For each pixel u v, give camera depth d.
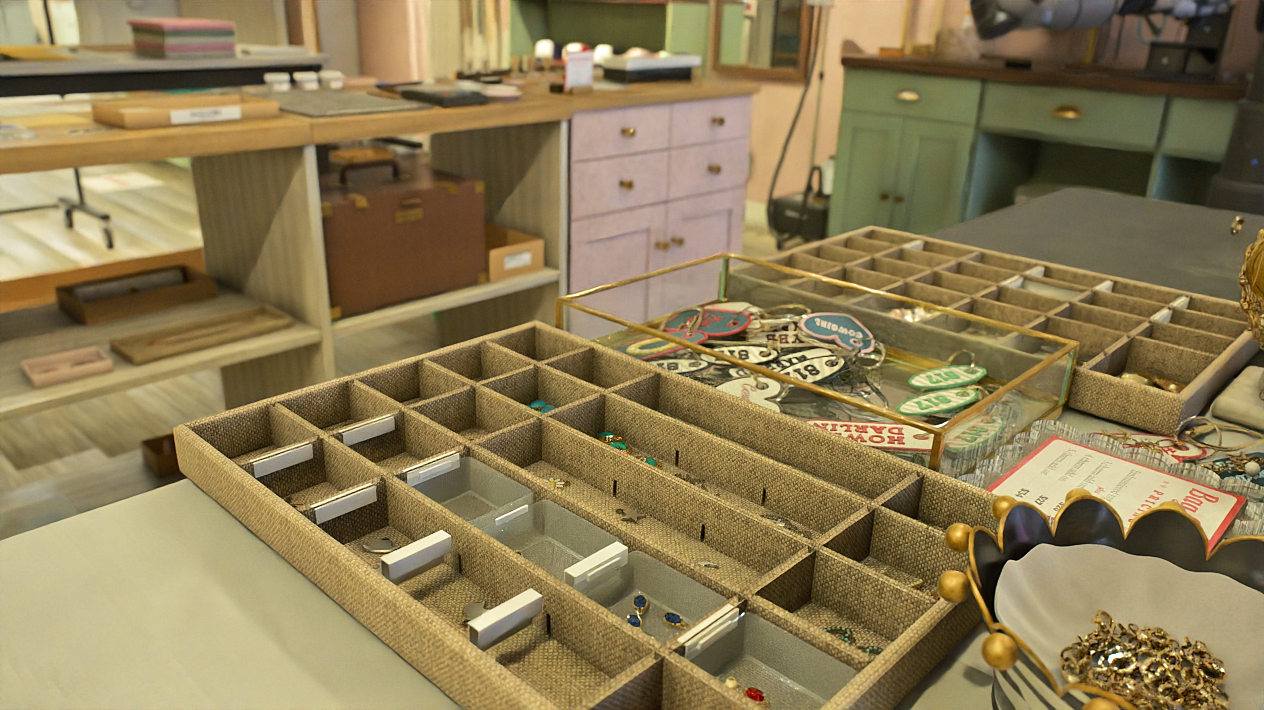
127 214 4.712
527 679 0.345
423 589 0.394
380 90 2.129
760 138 4.775
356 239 1.861
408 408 0.503
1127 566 0.366
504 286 2.141
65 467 2.303
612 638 0.340
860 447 0.475
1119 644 0.335
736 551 0.420
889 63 3.547
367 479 0.444
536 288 2.334
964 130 3.439
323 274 1.792
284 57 3.289
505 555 0.376
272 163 1.794
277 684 0.346
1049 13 2.600
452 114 1.893
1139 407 0.564
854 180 3.811
